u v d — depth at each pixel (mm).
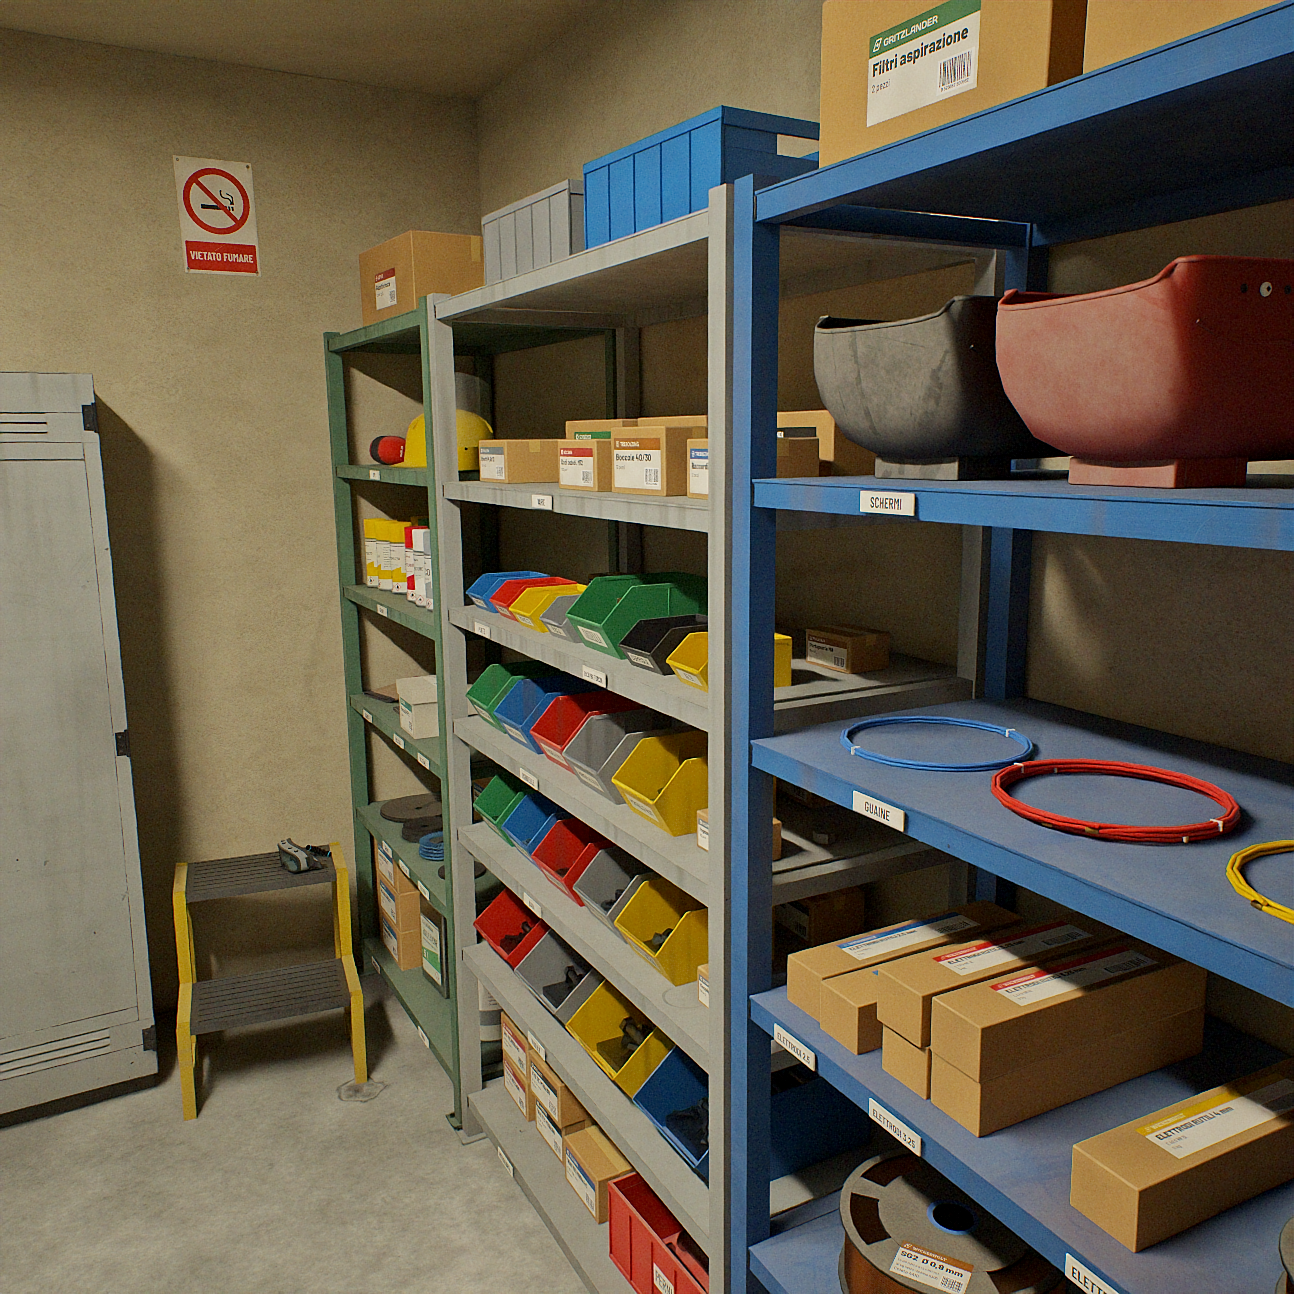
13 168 2888
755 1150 1576
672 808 1779
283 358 3262
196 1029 2820
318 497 3368
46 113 2904
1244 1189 1119
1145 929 953
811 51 2012
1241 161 1226
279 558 3341
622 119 2635
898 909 2021
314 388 3315
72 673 2713
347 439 3383
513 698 2379
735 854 1518
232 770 3371
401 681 2999
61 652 2695
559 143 2940
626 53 2590
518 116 3152
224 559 3268
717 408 1452
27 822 2718
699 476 1679
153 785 3271
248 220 3161
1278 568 1346
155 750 3259
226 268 3153
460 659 2549
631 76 2580
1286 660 1349
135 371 3085
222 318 3169
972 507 1079
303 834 3504
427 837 3104
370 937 3589
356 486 3417
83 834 2780
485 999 2933
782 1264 1562
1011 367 1107
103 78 2952
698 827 1735
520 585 2397
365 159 3288
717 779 1541
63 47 2901
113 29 2840
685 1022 1730
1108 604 1561
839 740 1458
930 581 1867
